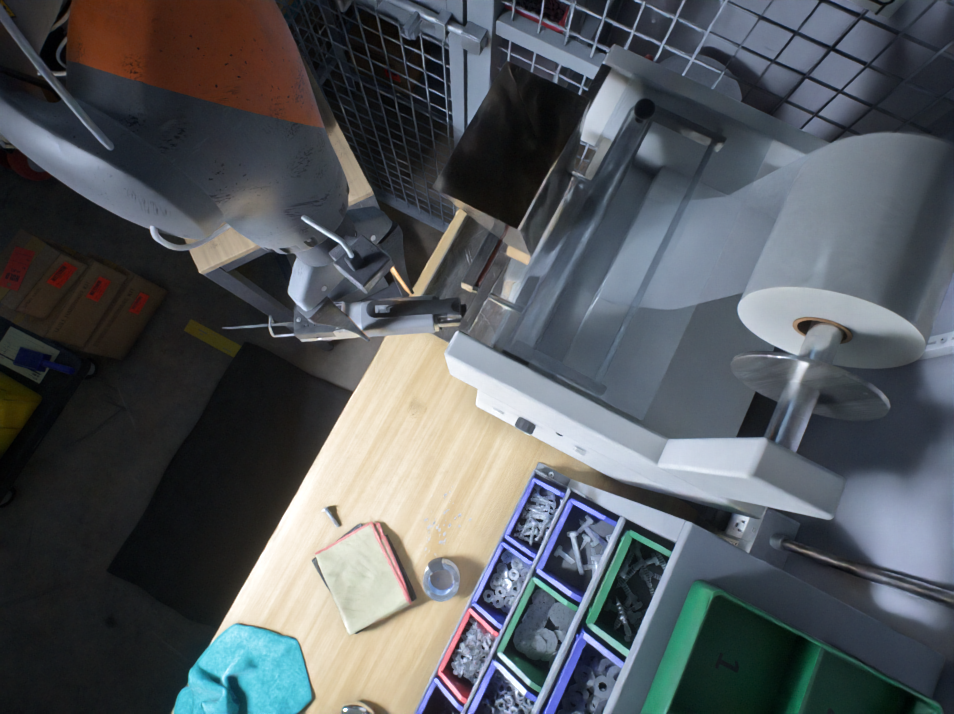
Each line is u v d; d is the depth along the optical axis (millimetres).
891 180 340
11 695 1642
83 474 1766
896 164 342
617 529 569
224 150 295
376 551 858
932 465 507
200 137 284
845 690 386
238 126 292
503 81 486
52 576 1706
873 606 492
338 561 854
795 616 399
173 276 1894
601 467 792
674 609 399
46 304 1468
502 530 885
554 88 483
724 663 388
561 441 719
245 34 280
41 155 283
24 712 1634
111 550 1723
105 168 274
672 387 600
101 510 1745
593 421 483
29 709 1636
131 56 261
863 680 387
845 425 656
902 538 498
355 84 2042
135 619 1686
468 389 928
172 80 268
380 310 596
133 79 265
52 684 1649
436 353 939
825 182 368
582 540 688
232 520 1735
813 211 363
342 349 1852
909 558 481
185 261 1904
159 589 1682
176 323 1863
